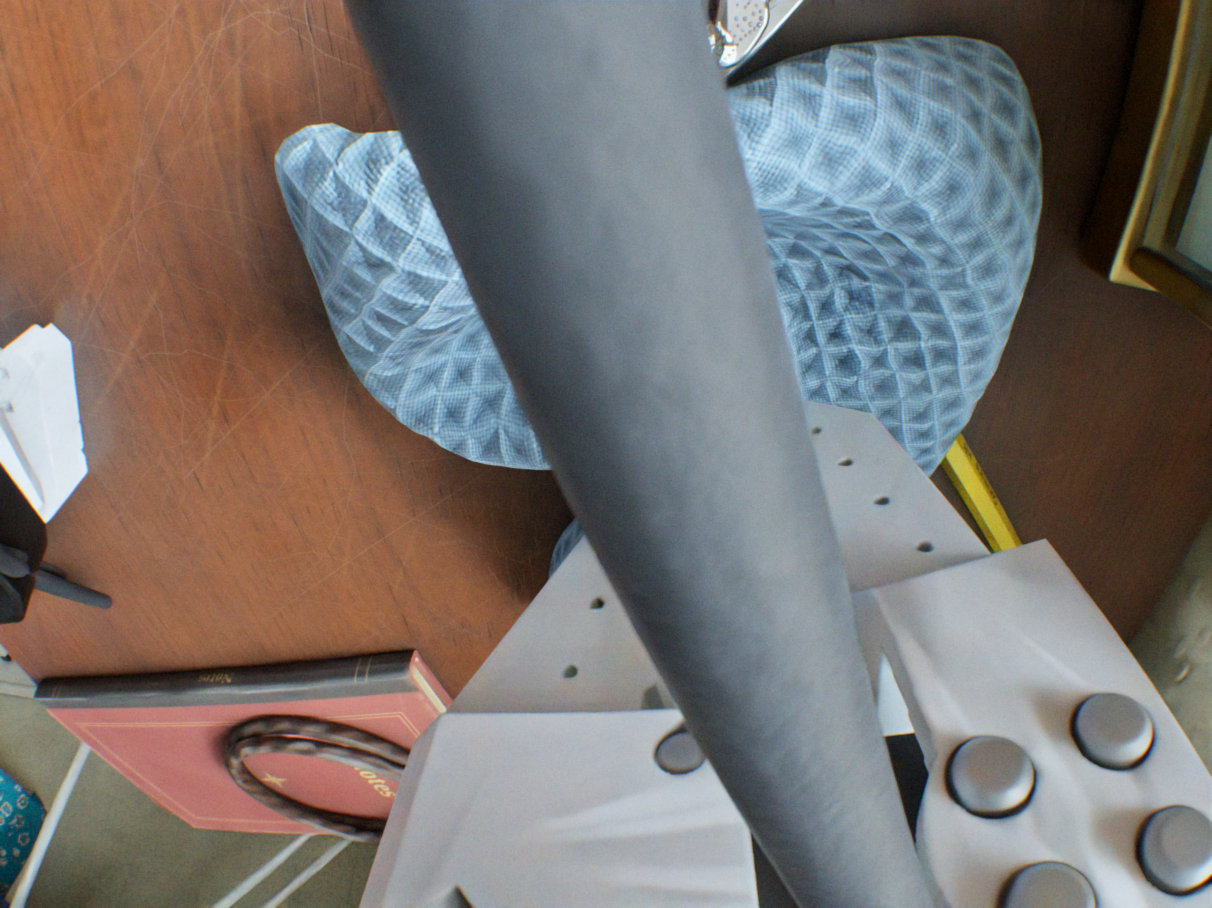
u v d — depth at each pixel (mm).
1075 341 144
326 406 156
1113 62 103
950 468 159
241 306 140
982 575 51
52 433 144
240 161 120
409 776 57
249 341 145
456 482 170
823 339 133
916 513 73
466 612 201
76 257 130
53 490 153
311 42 107
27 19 95
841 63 82
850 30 106
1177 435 161
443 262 84
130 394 153
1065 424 159
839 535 73
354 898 1091
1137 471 169
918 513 73
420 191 75
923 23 104
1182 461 167
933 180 84
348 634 209
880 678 56
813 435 93
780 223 106
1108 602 207
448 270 86
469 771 53
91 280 133
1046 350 145
